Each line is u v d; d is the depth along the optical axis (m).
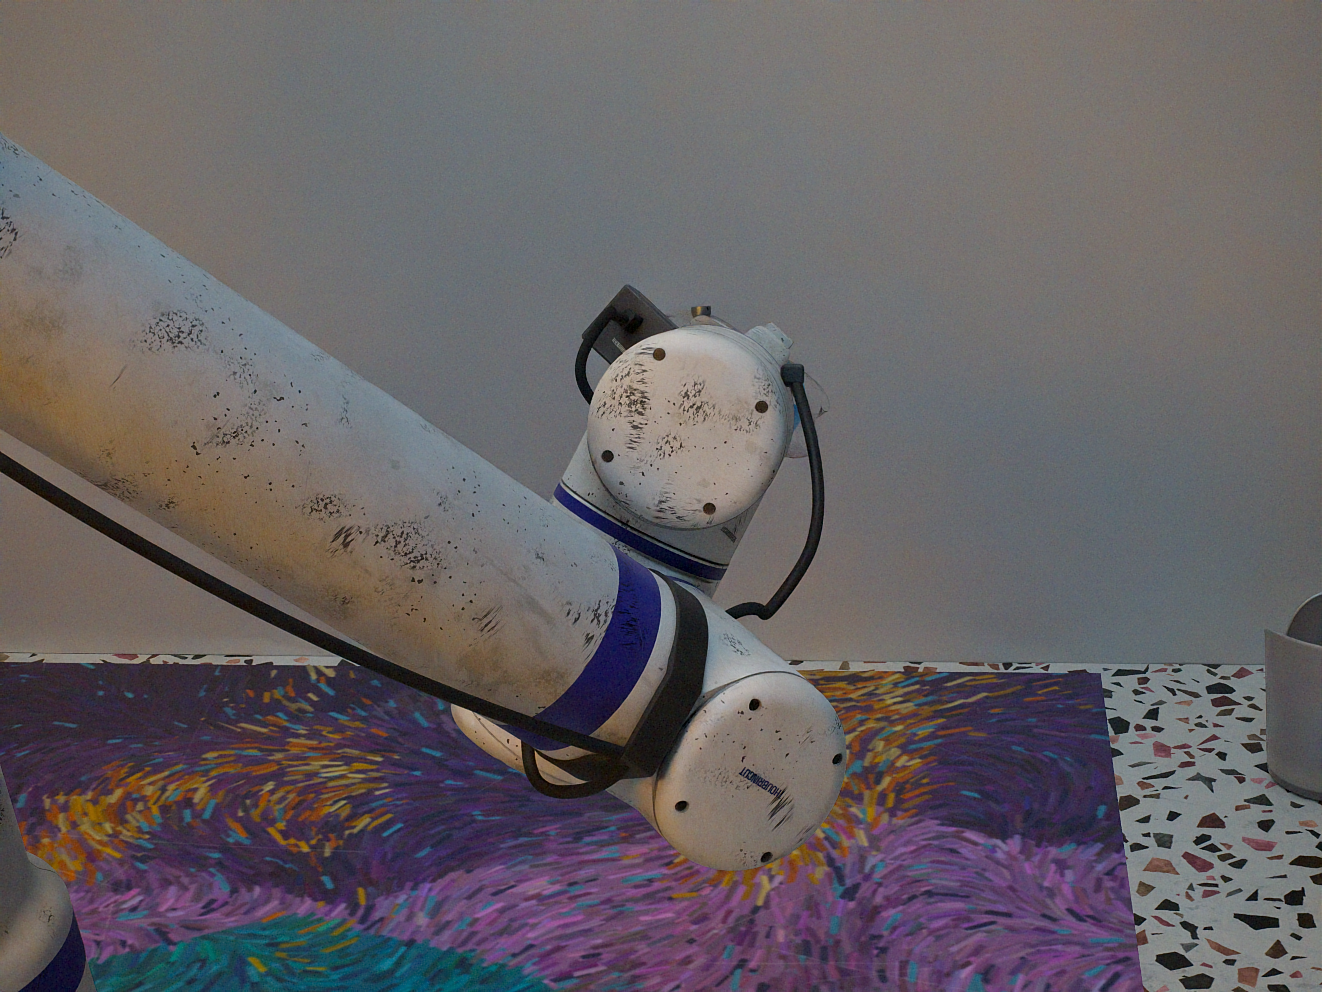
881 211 2.035
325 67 2.042
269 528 0.968
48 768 2.065
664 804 1.083
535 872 1.869
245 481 0.953
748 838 1.103
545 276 2.090
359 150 2.066
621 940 1.772
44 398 0.914
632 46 2.006
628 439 1.176
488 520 1.016
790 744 1.095
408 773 2.029
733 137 2.026
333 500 0.971
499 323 2.111
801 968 1.727
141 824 1.966
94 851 1.928
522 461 2.159
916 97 1.996
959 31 1.971
